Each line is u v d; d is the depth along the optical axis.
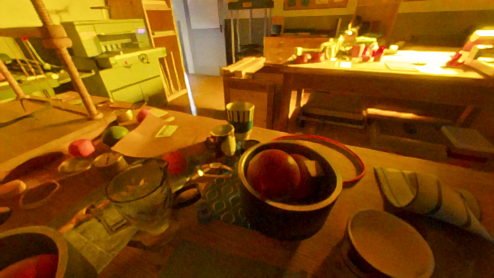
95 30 2.076
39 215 0.374
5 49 2.038
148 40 2.667
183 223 0.349
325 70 1.385
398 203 0.361
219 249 0.308
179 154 0.441
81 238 0.326
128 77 2.443
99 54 2.157
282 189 0.260
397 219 0.288
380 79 1.312
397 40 3.160
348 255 0.274
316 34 3.307
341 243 0.309
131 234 0.329
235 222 0.343
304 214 0.251
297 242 0.313
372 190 0.398
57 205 0.393
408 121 1.878
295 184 0.266
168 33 3.059
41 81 1.527
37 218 0.368
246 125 0.534
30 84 1.476
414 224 0.288
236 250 0.305
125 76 2.405
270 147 0.380
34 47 2.228
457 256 0.287
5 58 1.924
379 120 1.817
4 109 0.708
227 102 1.996
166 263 0.289
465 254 0.289
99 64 2.099
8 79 0.748
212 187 0.415
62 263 0.198
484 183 0.404
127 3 2.645
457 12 2.789
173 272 0.278
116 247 0.311
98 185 0.437
